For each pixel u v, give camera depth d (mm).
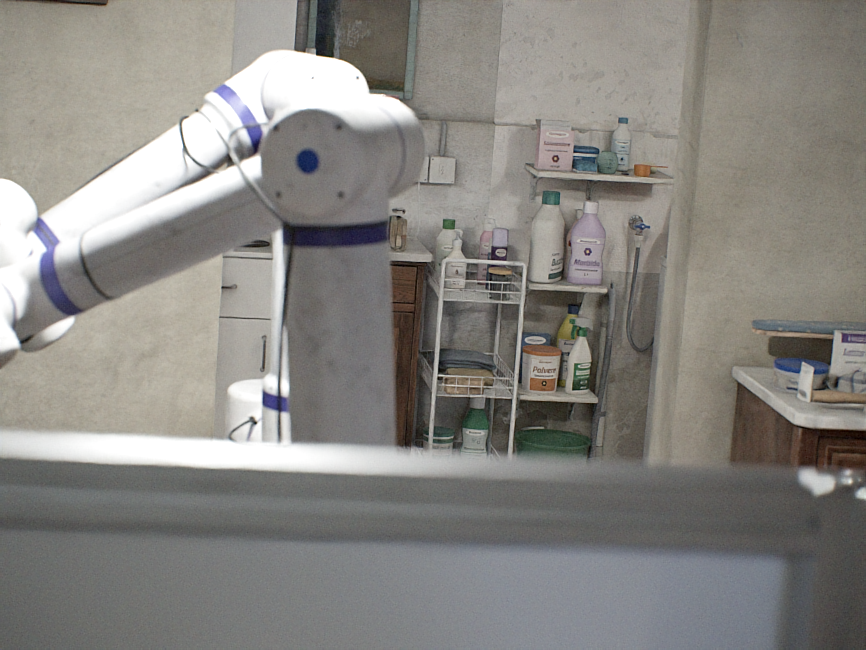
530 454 6671
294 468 1149
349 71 3303
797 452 4267
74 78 4413
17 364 4510
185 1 4415
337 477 1152
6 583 1185
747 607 1233
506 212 6762
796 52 4617
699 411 4743
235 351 6374
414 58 6640
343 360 2463
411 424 6475
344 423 2474
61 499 1140
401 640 1215
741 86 4614
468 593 1214
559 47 6714
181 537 1190
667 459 4769
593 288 6608
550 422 6915
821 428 4240
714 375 4731
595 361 6896
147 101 4444
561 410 6912
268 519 1152
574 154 6640
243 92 3421
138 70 4429
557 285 6591
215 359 4570
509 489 1163
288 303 2488
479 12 6659
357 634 1212
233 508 1150
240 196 2642
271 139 2429
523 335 6782
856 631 1200
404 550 1205
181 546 1191
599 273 6642
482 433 6751
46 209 4457
